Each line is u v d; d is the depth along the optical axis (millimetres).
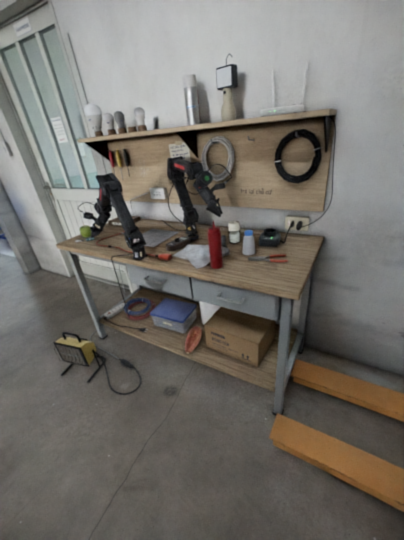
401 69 920
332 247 1327
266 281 986
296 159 1203
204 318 1716
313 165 1140
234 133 1288
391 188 1089
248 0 1039
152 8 1226
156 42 1287
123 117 1462
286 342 1065
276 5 1004
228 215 1547
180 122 1422
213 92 1263
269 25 1041
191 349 1519
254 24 1063
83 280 1732
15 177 2542
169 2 1180
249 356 1395
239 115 1252
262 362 1429
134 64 1397
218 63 1193
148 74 1384
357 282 1347
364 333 1462
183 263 1188
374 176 1099
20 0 1582
